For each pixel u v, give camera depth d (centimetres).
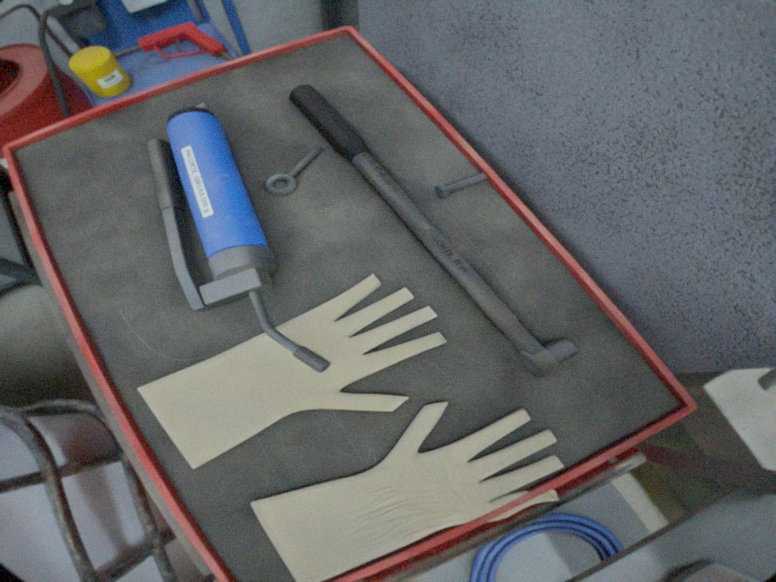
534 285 44.1
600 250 59.6
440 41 60.3
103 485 69.1
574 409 40.2
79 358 43.6
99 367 39.5
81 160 47.6
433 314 41.9
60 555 51.3
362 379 40.7
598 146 47.7
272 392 39.2
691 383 68.6
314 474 37.9
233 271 38.7
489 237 45.6
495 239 45.6
